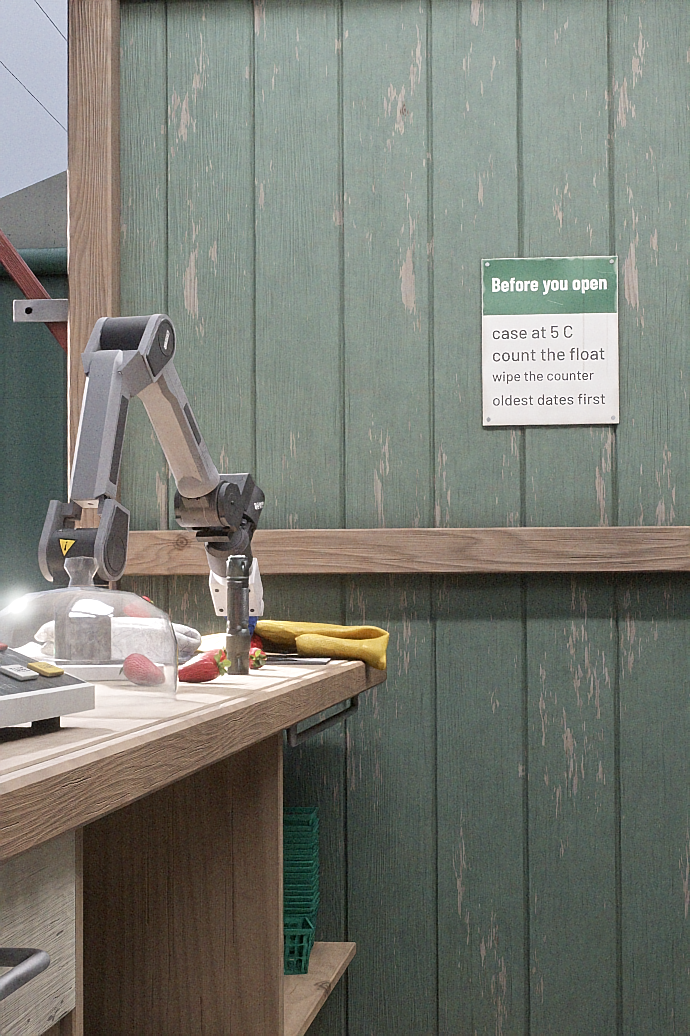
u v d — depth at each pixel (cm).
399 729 318.8
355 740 319.6
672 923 312.8
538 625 316.5
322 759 320.0
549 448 317.2
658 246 316.2
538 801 315.7
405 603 319.3
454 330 319.6
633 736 314.4
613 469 316.4
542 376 317.1
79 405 319.2
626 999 313.3
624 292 316.7
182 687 209.6
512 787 316.3
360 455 320.9
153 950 231.9
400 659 319.1
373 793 319.0
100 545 227.4
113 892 232.7
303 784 320.3
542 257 318.2
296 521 321.7
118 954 232.4
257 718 191.3
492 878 316.3
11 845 110.3
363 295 321.6
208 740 166.9
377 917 318.3
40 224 609.1
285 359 322.7
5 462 608.5
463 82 320.7
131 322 241.8
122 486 325.2
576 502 316.4
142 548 319.9
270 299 323.3
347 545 316.0
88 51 320.8
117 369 236.0
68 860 137.0
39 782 116.0
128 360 236.3
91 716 164.2
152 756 145.7
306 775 320.2
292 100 323.9
